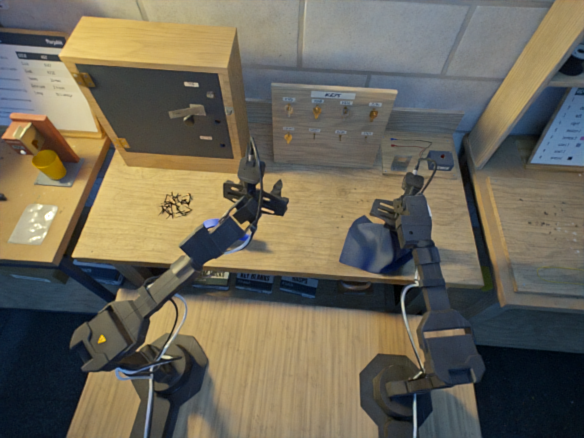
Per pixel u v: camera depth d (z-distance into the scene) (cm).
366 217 112.6
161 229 109.5
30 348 177.1
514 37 100.9
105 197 114.9
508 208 113.7
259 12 99.2
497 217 112.8
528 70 98.5
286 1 96.2
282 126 108.3
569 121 112.6
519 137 131.3
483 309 119.3
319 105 100.3
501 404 168.8
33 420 162.0
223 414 100.2
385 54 107.5
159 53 86.8
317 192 117.5
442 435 98.9
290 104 100.7
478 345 181.8
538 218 112.0
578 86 93.1
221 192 116.8
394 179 120.8
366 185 119.3
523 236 108.7
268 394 102.9
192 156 114.2
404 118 126.0
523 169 123.9
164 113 98.9
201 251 68.2
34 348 177.1
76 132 126.2
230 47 88.5
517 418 166.1
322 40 104.9
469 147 128.6
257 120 131.5
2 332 180.6
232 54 89.7
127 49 87.2
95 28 91.0
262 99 124.5
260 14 99.7
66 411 163.9
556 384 173.7
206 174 120.3
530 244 107.4
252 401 102.0
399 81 115.3
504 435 162.6
